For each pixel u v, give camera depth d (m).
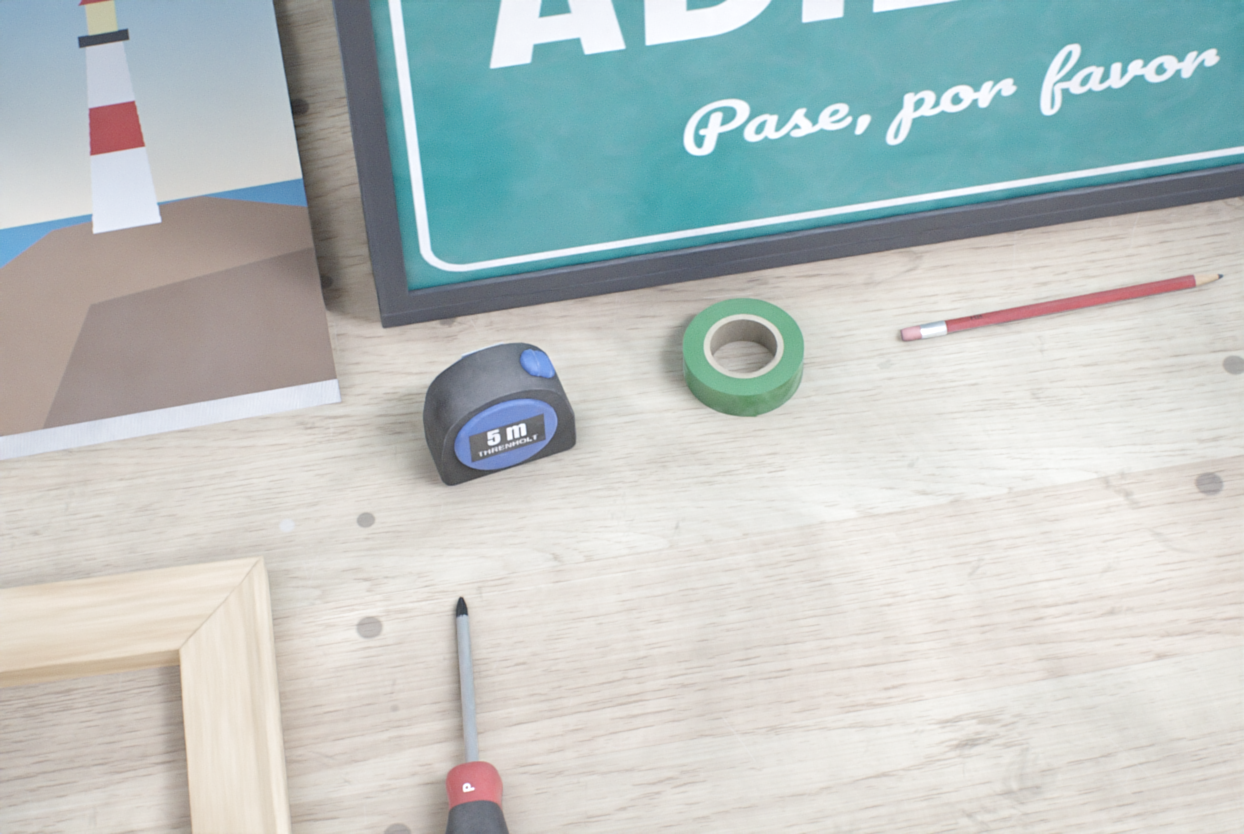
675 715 1.486
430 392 1.538
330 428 1.588
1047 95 1.565
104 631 1.504
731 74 1.510
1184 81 1.574
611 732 1.482
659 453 1.573
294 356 1.590
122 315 1.609
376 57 1.450
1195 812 1.448
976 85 1.549
